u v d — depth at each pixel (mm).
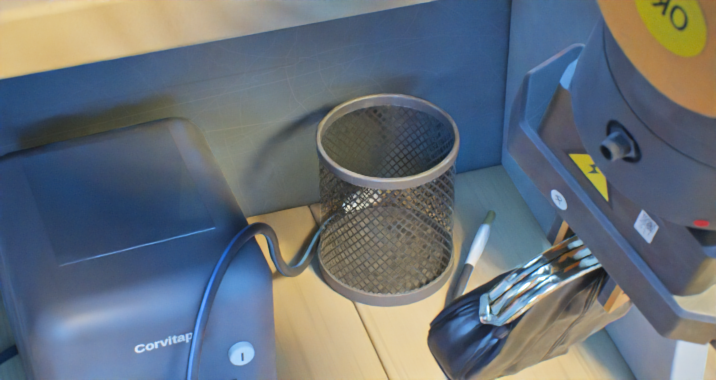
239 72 967
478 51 1013
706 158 490
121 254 824
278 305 975
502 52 1019
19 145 951
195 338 804
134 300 804
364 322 965
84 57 628
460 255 1008
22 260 827
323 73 986
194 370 806
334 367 936
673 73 433
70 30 619
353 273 991
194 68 955
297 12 646
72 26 618
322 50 976
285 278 993
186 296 810
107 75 940
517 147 614
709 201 512
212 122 983
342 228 1023
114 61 935
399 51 994
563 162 595
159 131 900
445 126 963
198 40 640
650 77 444
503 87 1037
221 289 815
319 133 943
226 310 820
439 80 1018
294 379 929
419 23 985
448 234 1008
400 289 980
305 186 1037
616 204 579
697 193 509
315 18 650
